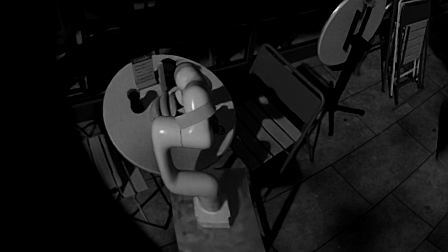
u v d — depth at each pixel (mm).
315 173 1677
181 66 692
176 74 674
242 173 917
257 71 1374
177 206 652
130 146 655
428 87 2936
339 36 1835
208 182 608
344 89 2468
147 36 1871
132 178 714
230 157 1488
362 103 2411
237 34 2447
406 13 2435
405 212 1639
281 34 2721
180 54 1936
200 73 735
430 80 3049
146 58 865
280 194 1438
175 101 850
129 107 771
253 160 1142
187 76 673
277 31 2732
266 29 2684
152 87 911
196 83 638
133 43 1731
